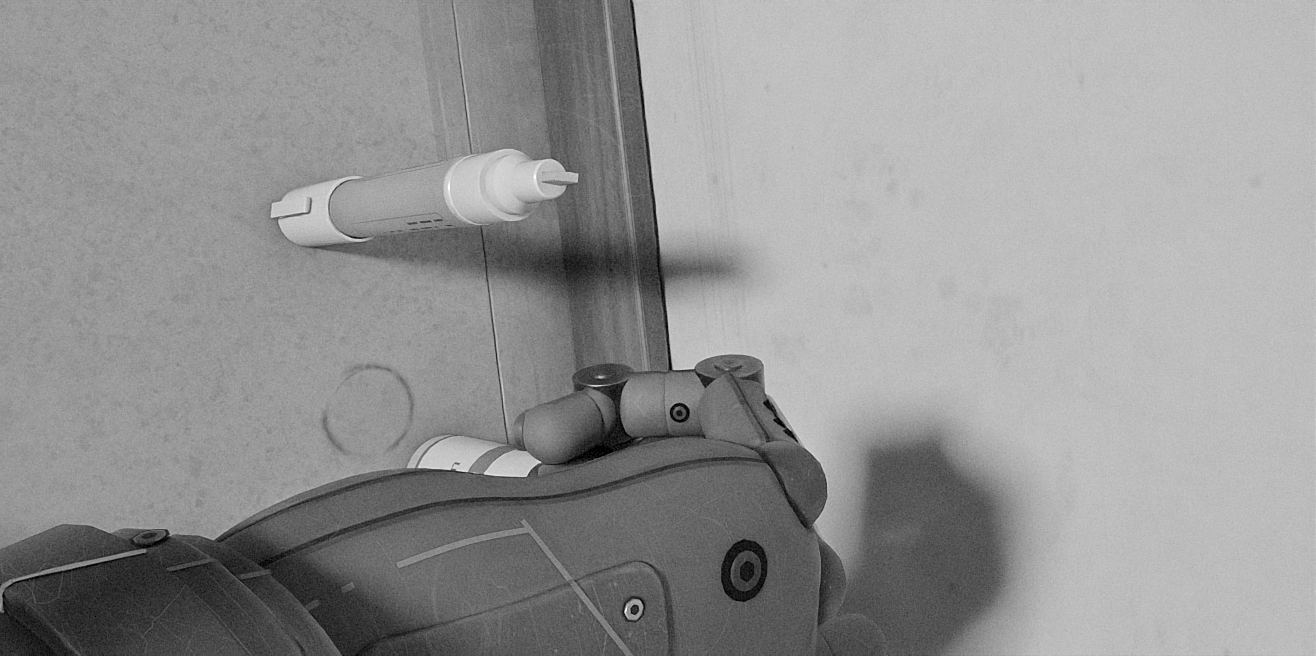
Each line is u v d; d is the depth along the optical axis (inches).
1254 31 9.53
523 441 7.70
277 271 14.95
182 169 14.19
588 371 8.19
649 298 16.31
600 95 16.19
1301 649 9.95
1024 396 11.91
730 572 5.97
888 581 13.86
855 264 13.52
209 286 14.42
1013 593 12.40
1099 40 10.67
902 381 13.21
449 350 16.50
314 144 15.24
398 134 15.98
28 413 13.13
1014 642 12.49
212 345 14.45
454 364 16.56
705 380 7.89
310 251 15.22
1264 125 9.59
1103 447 11.27
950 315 12.52
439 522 5.29
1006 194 11.73
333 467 15.46
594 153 16.52
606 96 16.08
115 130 13.69
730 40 14.69
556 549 5.50
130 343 13.84
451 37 16.46
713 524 5.97
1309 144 9.31
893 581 13.80
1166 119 10.27
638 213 16.17
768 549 6.17
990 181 11.86
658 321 16.42
